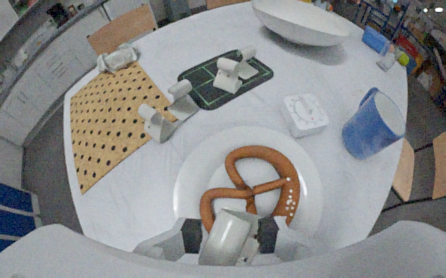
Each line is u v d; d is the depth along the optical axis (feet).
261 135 0.705
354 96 0.835
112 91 1.037
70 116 1.008
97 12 3.387
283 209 0.525
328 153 0.693
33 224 2.373
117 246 0.590
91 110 0.985
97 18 3.585
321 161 0.681
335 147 0.701
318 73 0.941
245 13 1.481
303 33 0.789
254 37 1.181
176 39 1.276
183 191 0.632
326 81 0.904
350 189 0.598
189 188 0.639
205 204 0.593
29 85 3.059
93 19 3.501
